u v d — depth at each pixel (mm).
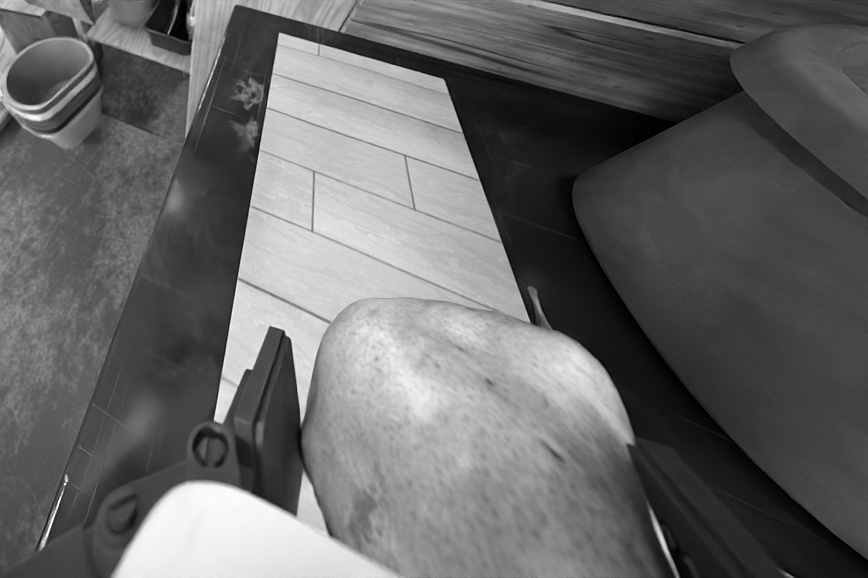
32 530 557
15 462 609
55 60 1026
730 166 171
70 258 851
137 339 187
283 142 282
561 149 290
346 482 74
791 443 147
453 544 60
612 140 300
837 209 138
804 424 143
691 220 180
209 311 197
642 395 178
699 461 162
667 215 191
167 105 1222
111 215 931
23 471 602
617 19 284
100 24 1236
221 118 300
